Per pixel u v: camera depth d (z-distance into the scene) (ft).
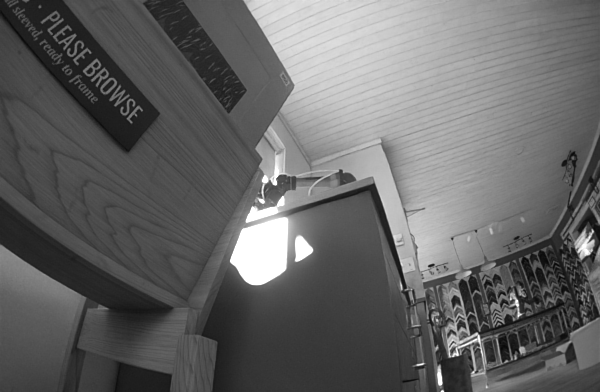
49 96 0.695
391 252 2.260
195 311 1.116
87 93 0.809
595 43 4.220
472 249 15.499
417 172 10.413
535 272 13.762
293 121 8.926
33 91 0.640
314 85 7.864
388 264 1.562
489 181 10.514
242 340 1.464
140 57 0.976
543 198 11.197
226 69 1.426
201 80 1.252
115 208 0.955
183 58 1.152
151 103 1.052
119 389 1.597
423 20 5.880
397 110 8.305
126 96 0.944
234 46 1.453
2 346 1.036
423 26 6.019
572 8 3.809
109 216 0.935
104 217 0.917
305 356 1.237
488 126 8.284
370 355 1.089
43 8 0.578
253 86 1.609
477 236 14.218
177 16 1.126
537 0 4.252
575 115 6.868
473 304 15.565
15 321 1.224
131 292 1.036
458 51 6.376
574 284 10.762
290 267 1.638
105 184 0.917
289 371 1.219
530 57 5.799
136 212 1.032
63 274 1.009
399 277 2.623
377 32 6.387
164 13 1.065
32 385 1.109
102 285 1.025
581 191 9.576
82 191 0.841
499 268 15.833
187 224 1.245
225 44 1.398
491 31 5.599
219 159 1.386
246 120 1.578
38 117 0.673
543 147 8.541
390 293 1.240
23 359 1.150
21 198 0.630
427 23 5.925
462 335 14.715
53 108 0.716
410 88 7.624
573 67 5.387
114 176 0.946
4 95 0.550
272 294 1.577
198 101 1.252
